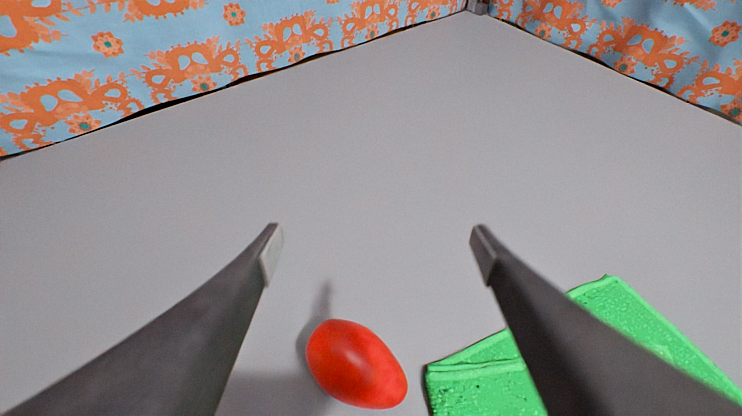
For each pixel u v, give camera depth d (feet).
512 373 0.687
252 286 0.255
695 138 1.256
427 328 0.779
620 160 1.170
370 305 0.814
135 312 0.795
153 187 1.058
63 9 0.994
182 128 1.256
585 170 1.135
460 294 0.836
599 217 1.002
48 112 1.121
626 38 1.506
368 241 0.935
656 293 0.844
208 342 0.191
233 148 1.185
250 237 0.939
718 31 1.260
